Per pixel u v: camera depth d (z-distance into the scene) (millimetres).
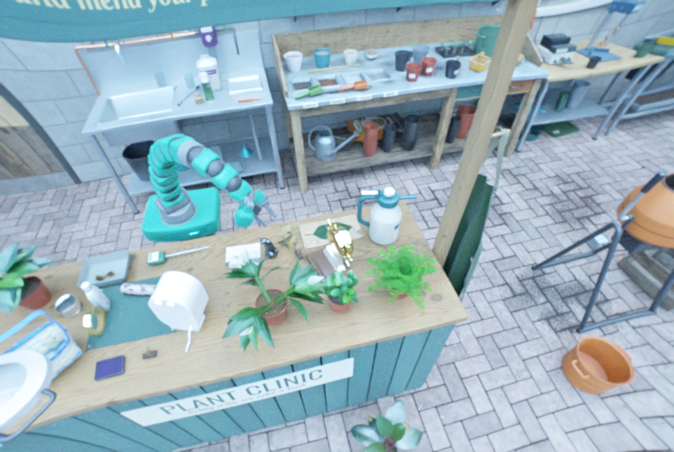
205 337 1279
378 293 1389
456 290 1670
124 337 1278
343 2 701
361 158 3189
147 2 619
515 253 2658
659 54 3140
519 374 2054
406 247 1352
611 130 3643
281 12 688
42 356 806
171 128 2587
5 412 732
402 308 1343
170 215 1714
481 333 2235
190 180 2963
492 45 2860
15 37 625
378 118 3426
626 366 1894
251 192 1250
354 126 3385
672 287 2243
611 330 2219
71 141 3002
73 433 1280
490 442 1821
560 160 3421
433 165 3304
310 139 3418
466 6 2972
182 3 633
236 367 1204
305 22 2781
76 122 2895
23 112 2750
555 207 2980
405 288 1202
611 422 1881
